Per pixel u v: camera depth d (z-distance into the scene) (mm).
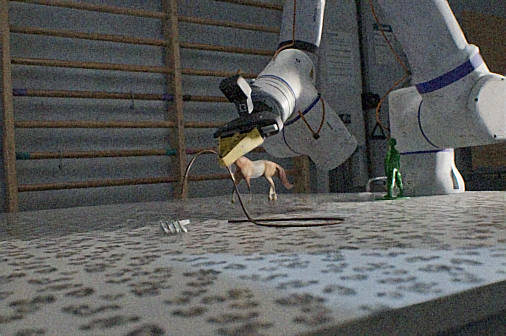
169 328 257
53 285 393
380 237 553
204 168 2945
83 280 406
